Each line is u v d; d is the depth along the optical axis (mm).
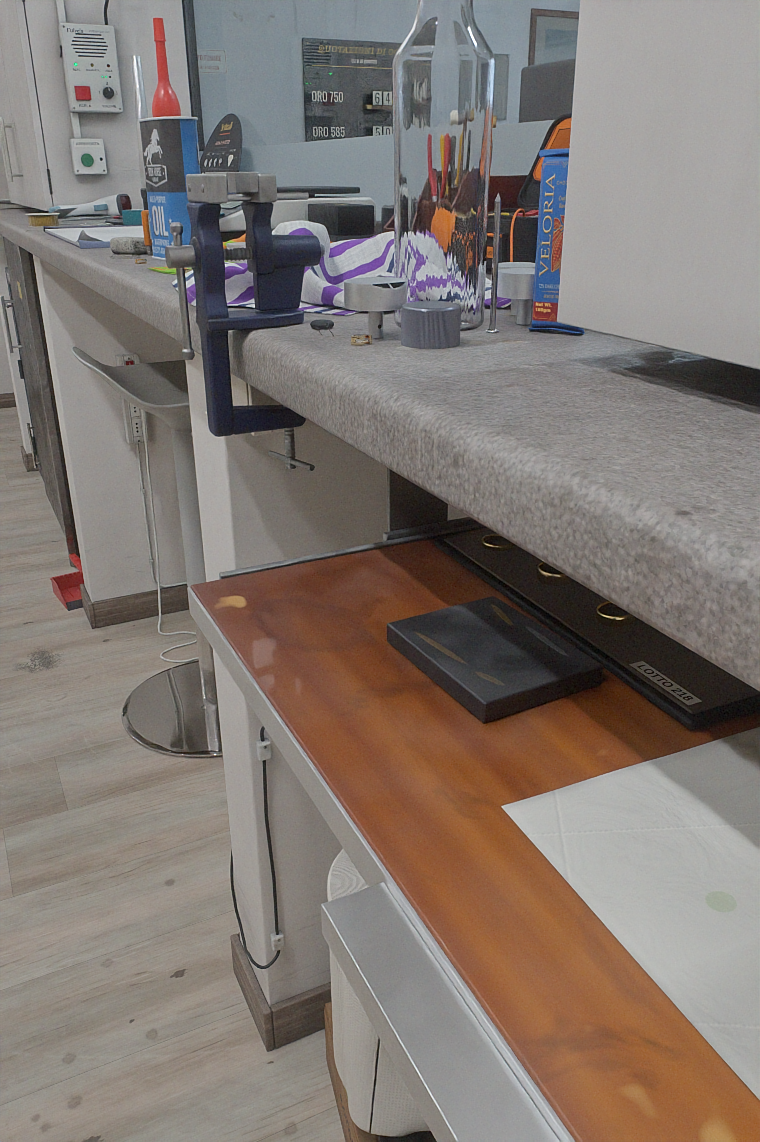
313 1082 1189
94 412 2190
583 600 492
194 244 612
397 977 276
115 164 2270
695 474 327
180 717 1967
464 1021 262
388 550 576
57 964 1371
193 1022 1275
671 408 418
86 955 1386
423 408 429
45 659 2233
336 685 424
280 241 635
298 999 1220
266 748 1037
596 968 273
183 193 1108
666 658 433
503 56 5132
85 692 2092
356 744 381
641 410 415
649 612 299
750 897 298
